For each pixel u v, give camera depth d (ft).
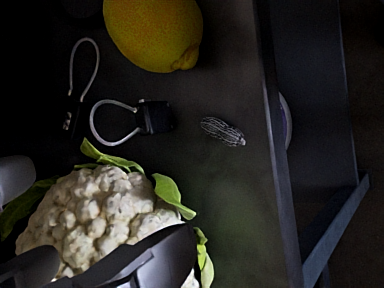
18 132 1.673
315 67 3.331
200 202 1.320
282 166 1.249
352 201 2.987
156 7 1.071
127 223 1.069
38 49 1.573
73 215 1.102
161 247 0.531
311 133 3.399
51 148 1.600
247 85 1.205
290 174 3.517
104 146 1.479
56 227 1.113
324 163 3.378
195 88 1.284
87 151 1.192
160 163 1.375
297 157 3.473
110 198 1.080
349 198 2.932
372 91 3.764
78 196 1.118
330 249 2.257
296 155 3.475
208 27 1.242
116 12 1.111
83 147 1.191
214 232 1.308
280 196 1.205
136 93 1.390
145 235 1.035
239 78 1.214
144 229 1.043
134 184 1.154
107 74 1.438
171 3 1.080
